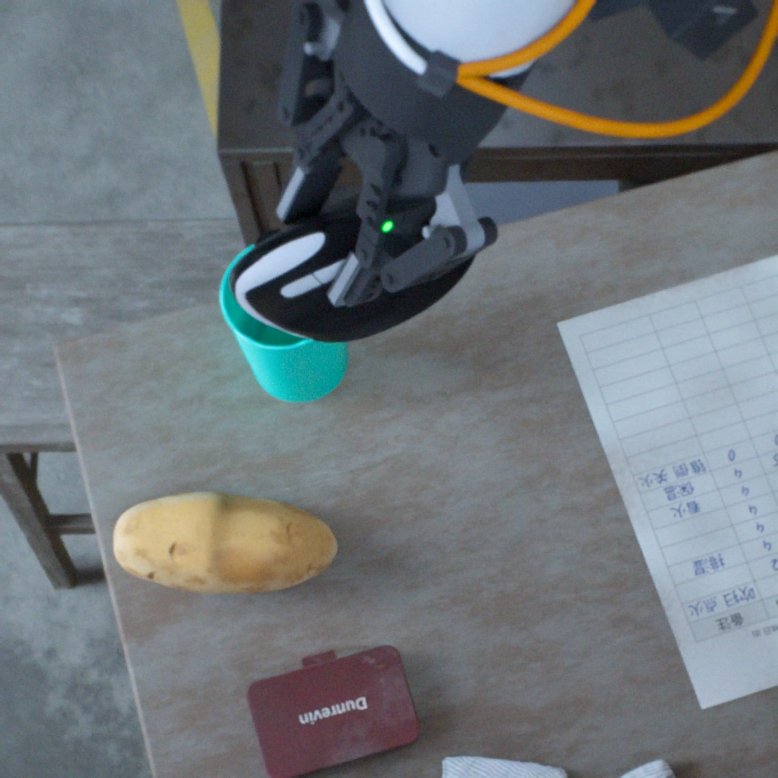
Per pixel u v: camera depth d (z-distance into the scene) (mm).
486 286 1027
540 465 992
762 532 976
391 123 598
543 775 924
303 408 1006
